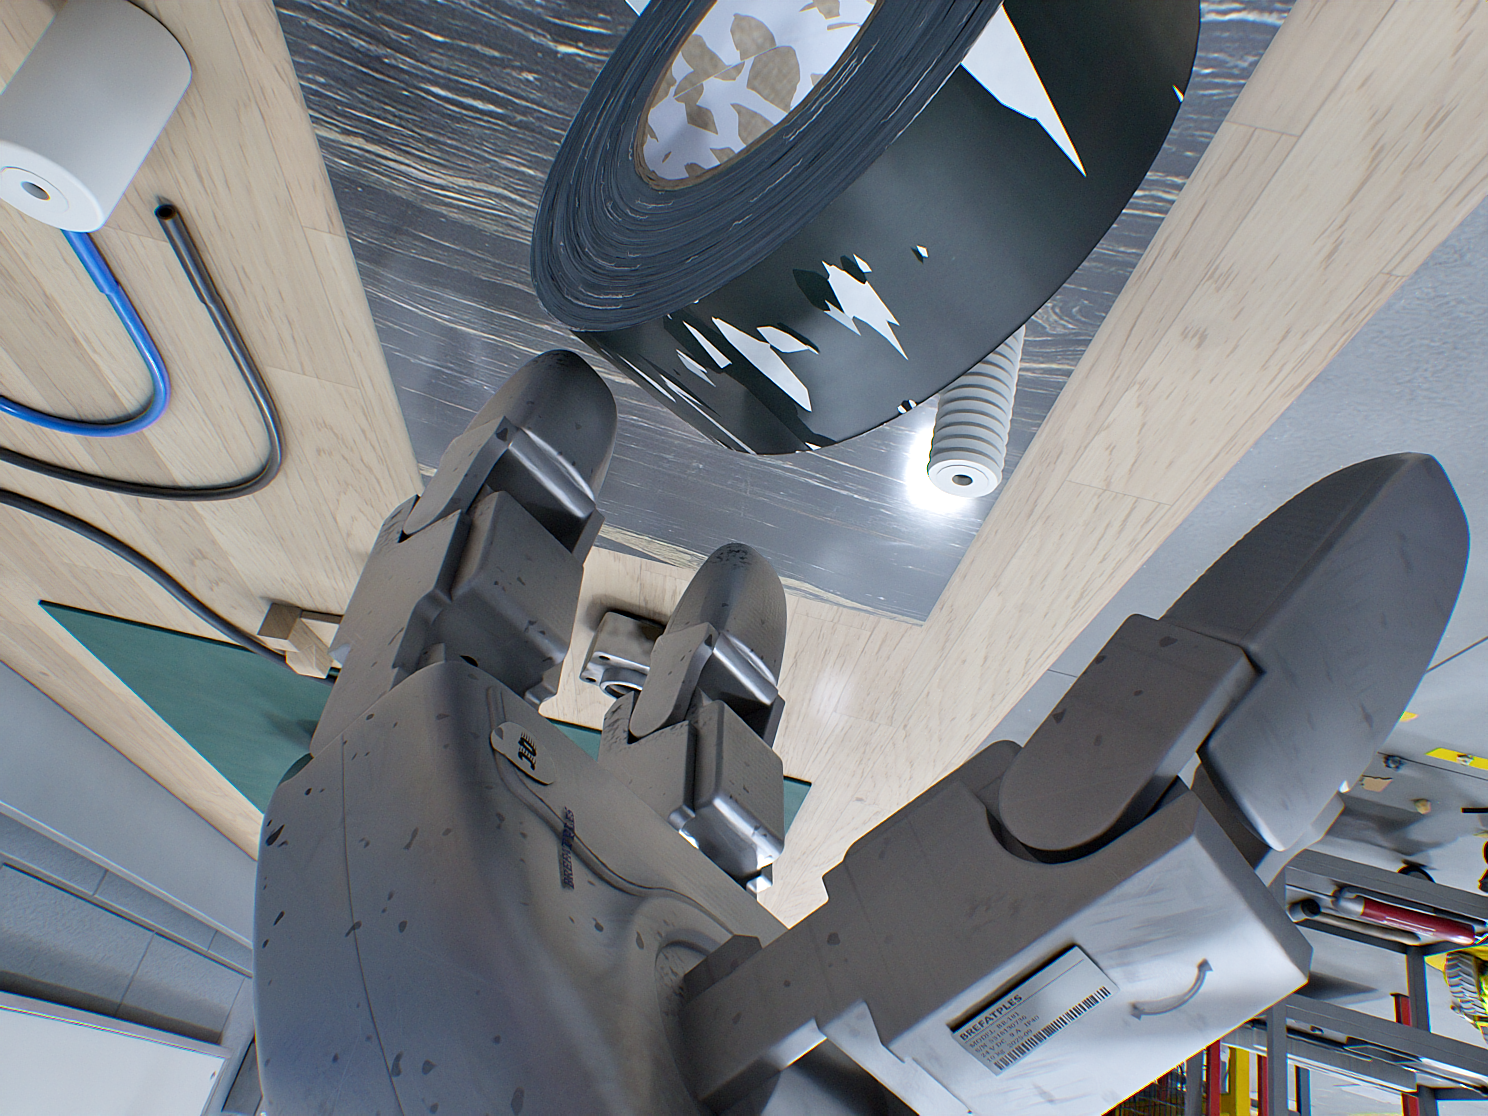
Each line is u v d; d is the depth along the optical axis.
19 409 0.578
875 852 0.125
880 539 0.507
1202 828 0.106
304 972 0.124
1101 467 0.433
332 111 0.357
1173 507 0.445
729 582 0.243
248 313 0.468
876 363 0.199
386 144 0.364
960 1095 0.115
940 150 0.176
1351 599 0.119
